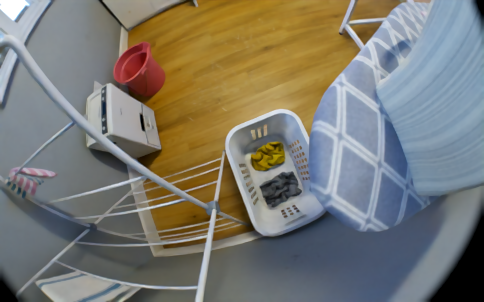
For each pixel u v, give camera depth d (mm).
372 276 150
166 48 1429
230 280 413
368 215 114
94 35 1040
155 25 1587
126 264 572
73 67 766
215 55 1295
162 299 322
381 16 1139
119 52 1402
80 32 864
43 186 380
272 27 1288
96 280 226
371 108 147
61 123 598
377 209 113
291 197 891
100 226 580
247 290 328
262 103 1106
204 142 1099
